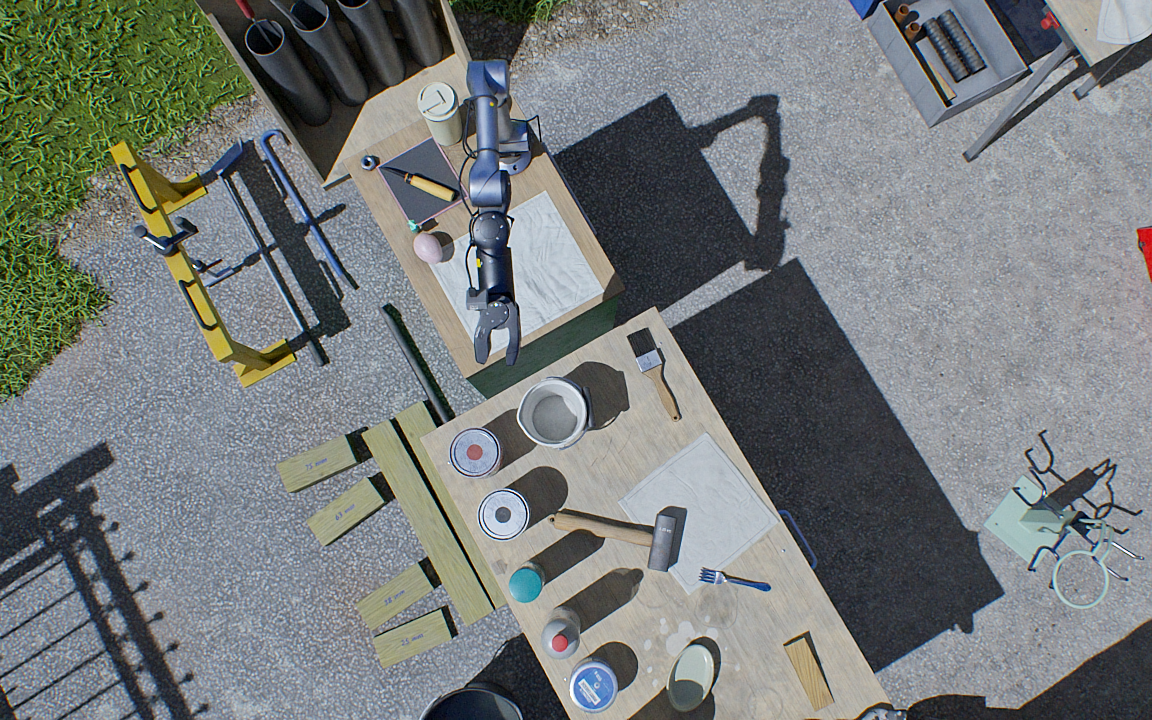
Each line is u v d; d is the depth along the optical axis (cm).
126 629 265.9
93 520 270.2
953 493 271.0
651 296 279.3
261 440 273.4
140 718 262.4
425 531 265.0
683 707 184.2
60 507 270.7
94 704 262.9
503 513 179.6
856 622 266.0
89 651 265.0
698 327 277.9
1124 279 279.8
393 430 269.0
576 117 287.1
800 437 273.3
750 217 282.6
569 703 186.0
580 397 181.7
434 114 193.2
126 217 282.9
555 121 287.0
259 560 268.6
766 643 187.6
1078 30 205.9
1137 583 267.3
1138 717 262.0
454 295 205.8
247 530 269.8
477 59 289.8
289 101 266.6
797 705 185.9
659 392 193.4
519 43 290.5
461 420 193.9
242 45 246.5
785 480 271.6
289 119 278.6
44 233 282.3
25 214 283.1
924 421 273.9
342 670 264.3
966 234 281.8
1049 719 262.1
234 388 275.6
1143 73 289.1
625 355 195.8
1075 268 280.3
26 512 270.5
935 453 272.6
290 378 275.9
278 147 285.9
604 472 192.4
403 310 278.8
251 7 234.3
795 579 189.3
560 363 195.6
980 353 276.7
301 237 281.9
